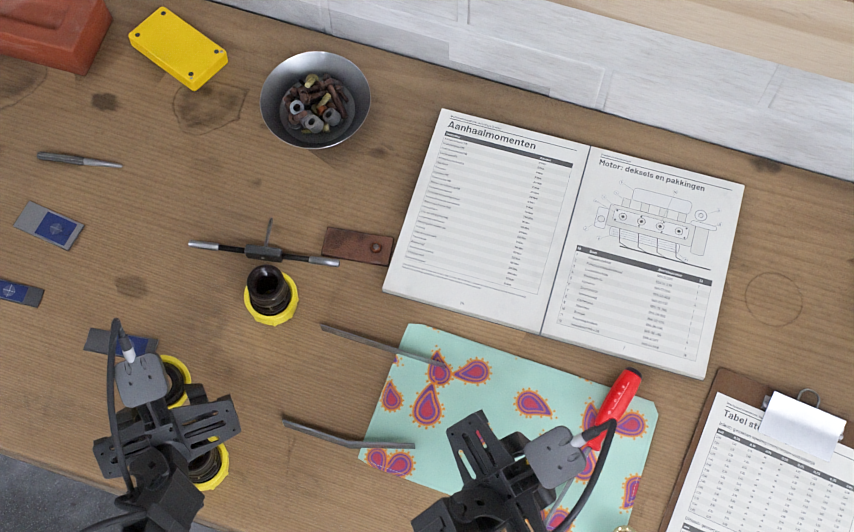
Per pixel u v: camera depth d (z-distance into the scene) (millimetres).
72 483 2248
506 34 1446
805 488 1324
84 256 1457
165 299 1432
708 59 1353
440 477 1335
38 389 1389
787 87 1352
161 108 1540
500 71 1530
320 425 1366
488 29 1449
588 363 1391
